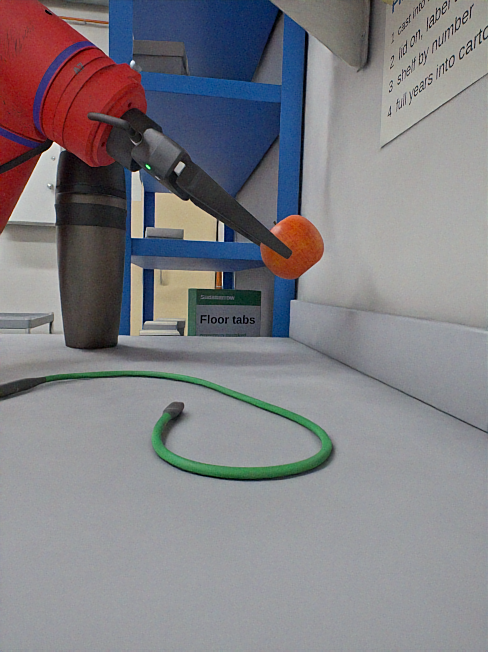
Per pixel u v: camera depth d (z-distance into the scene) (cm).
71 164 51.4
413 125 39.5
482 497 18.4
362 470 20.8
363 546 14.7
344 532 15.5
